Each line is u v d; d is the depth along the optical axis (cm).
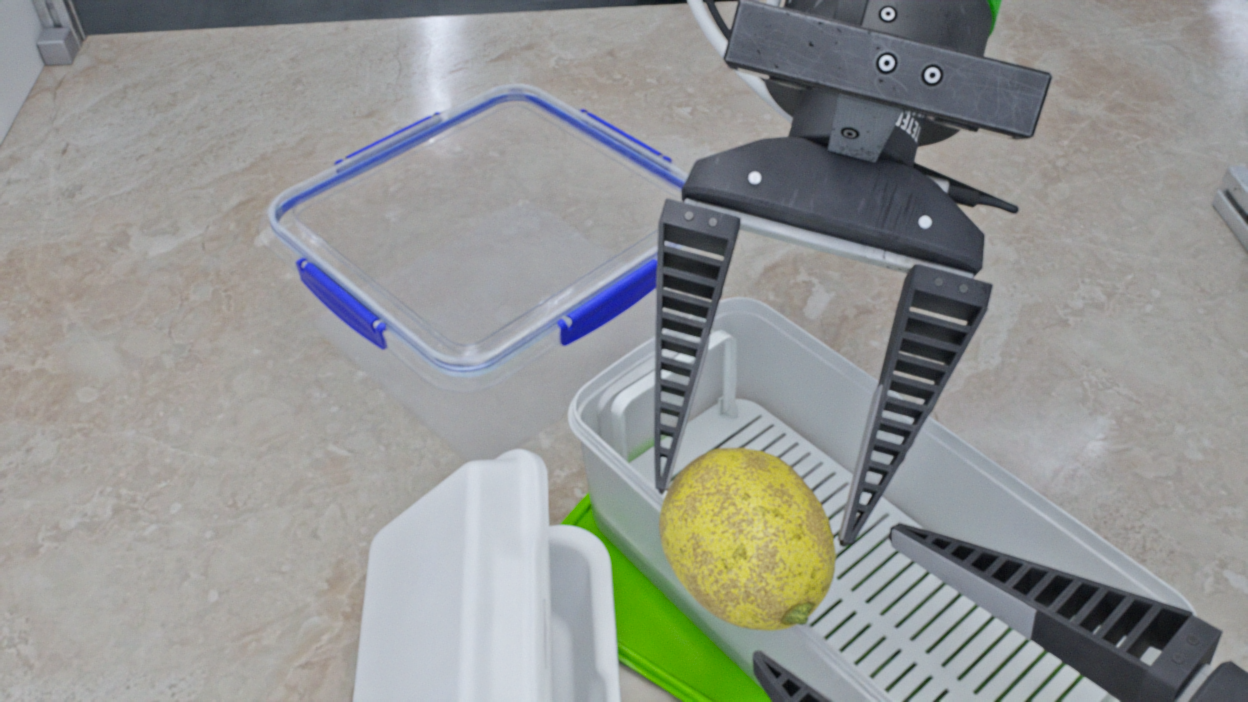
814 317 86.0
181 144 103.5
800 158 51.1
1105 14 119.4
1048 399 79.7
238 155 102.1
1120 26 117.5
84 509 73.5
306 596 68.6
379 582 57.9
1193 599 67.9
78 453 77.0
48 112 107.6
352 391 80.9
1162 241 92.2
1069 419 78.3
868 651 65.1
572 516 71.7
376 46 115.9
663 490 49.8
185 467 76.0
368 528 72.2
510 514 55.5
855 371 67.0
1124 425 77.9
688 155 101.4
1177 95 107.9
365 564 70.3
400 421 78.8
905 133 51.0
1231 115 105.4
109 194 98.1
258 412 79.5
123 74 112.5
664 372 67.3
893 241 50.4
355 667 65.2
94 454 76.9
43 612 67.9
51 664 65.4
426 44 116.0
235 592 68.9
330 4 298.6
